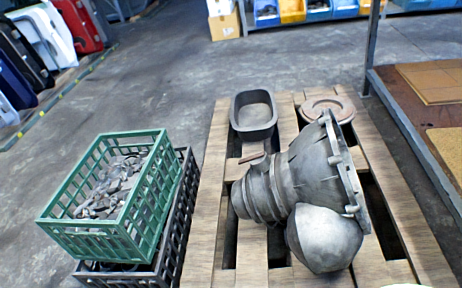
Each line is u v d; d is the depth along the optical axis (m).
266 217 0.832
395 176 0.988
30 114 2.373
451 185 0.861
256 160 0.818
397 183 0.962
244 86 2.036
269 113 1.433
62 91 2.533
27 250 1.180
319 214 0.673
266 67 2.230
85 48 3.076
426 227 0.813
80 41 3.001
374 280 0.726
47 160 1.730
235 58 2.490
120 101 2.213
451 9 2.696
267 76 2.101
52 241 1.200
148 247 0.804
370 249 0.797
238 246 0.884
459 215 0.778
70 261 1.102
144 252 0.779
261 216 0.832
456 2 2.450
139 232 0.755
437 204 1.021
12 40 2.098
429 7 2.533
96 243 0.755
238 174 1.169
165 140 0.979
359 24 2.696
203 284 0.803
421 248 0.767
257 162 0.806
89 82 2.702
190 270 0.845
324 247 0.646
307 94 1.530
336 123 0.876
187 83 2.247
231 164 1.224
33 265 1.111
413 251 0.765
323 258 0.656
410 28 2.429
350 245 0.655
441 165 0.932
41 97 2.517
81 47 3.035
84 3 2.973
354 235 0.657
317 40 2.518
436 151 0.987
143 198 0.791
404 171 1.177
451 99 1.174
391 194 0.932
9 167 1.749
